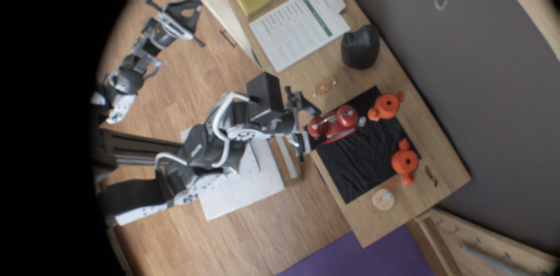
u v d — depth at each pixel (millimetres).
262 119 335
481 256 716
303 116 674
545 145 348
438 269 1341
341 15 713
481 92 443
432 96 640
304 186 1434
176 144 638
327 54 699
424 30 507
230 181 970
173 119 1520
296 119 452
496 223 650
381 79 683
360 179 644
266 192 970
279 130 423
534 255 454
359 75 687
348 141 660
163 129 1513
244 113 366
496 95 407
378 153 652
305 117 674
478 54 395
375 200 608
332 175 648
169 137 1503
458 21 396
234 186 977
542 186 396
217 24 1612
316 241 1386
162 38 464
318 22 711
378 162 649
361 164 650
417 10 488
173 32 472
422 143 654
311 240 1388
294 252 1380
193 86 1549
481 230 703
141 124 1524
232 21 971
